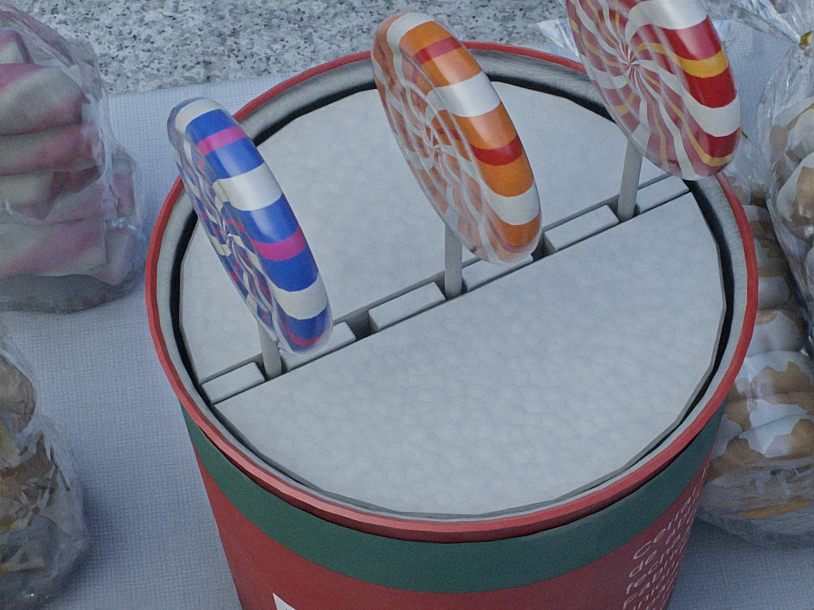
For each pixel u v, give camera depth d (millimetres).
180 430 693
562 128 523
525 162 413
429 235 507
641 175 515
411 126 446
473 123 410
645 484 476
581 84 523
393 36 427
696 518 672
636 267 501
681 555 594
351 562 494
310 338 416
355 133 523
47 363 707
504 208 417
